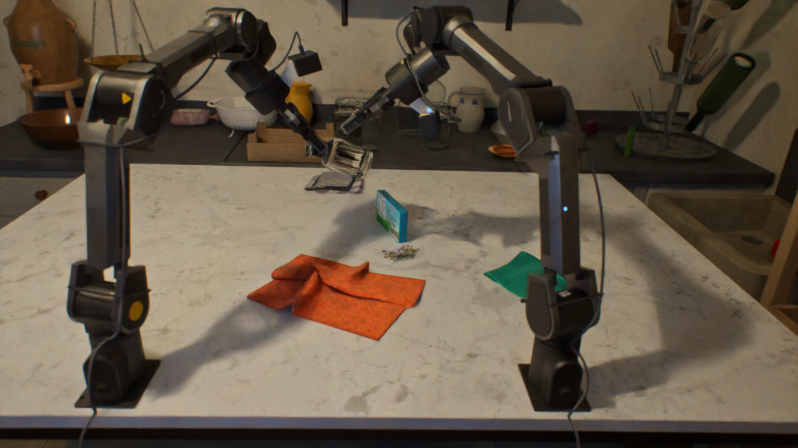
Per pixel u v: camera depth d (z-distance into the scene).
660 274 1.163
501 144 2.011
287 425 0.767
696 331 0.976
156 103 0.744
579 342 0.793
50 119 1.934
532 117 0.739
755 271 1.343
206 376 0.829
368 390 0.812
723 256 1.428
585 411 0.784
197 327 0.942
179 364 0.853
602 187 1.645
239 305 1.007
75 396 0.784
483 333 0.950
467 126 2.210
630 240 1.312
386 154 1.923
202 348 0.890
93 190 0.720
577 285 0.799
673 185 1.892
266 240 1.254
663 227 1.388
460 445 1.570
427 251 1.228
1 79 2.242
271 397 0.793
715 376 0.866
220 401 0.782
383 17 2.188
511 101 0.759
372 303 1.019
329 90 2.295
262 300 1.017
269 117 2.012
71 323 0.943
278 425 0.766
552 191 0.739
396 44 2.230
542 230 0.767
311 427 0.769
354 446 1.555
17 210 1.859
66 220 1.320
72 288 0.746
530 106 0.742
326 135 1.973
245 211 1.401
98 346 0.746
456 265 1.172
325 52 2.234
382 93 1.039
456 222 1.378
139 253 1.179
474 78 2.292
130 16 2.161
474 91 2.157
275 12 2.170
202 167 1.702
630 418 0.776
